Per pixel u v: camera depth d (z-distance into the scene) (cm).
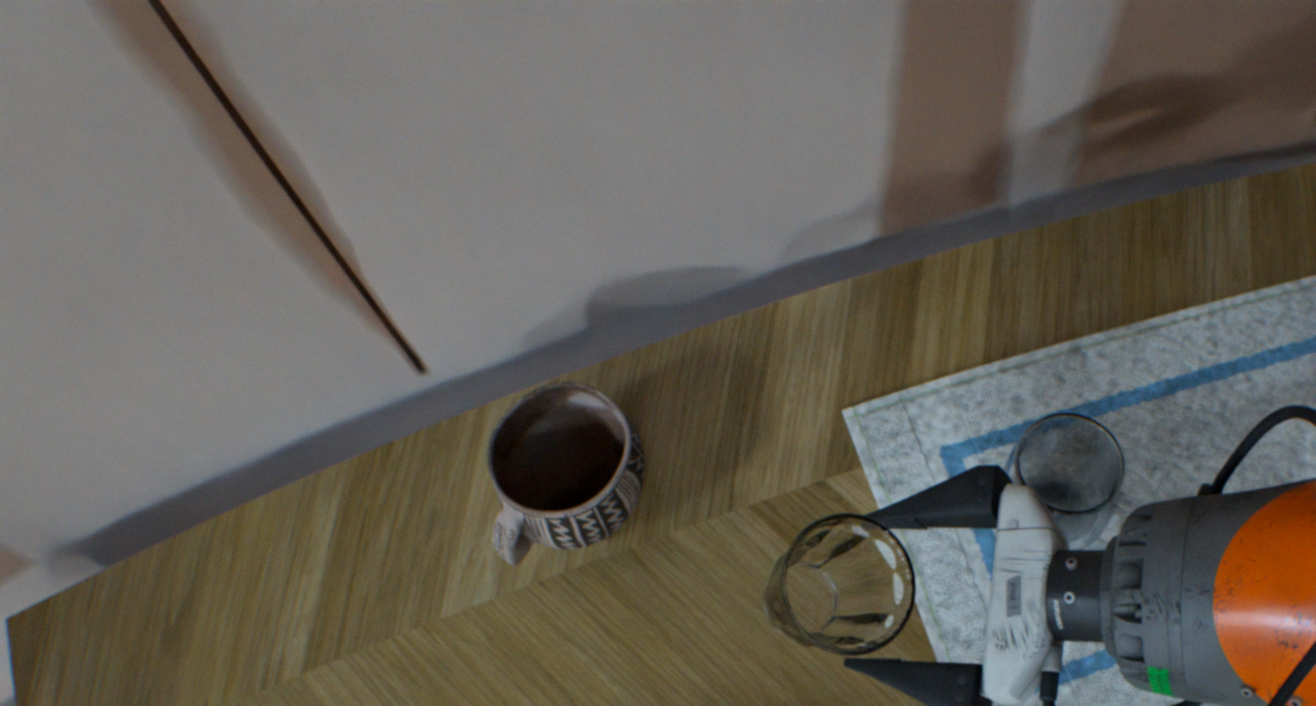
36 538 88.0
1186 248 94.7
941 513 60.5
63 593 87.0
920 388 91.0
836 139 81.1
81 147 52.4
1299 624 47.3
